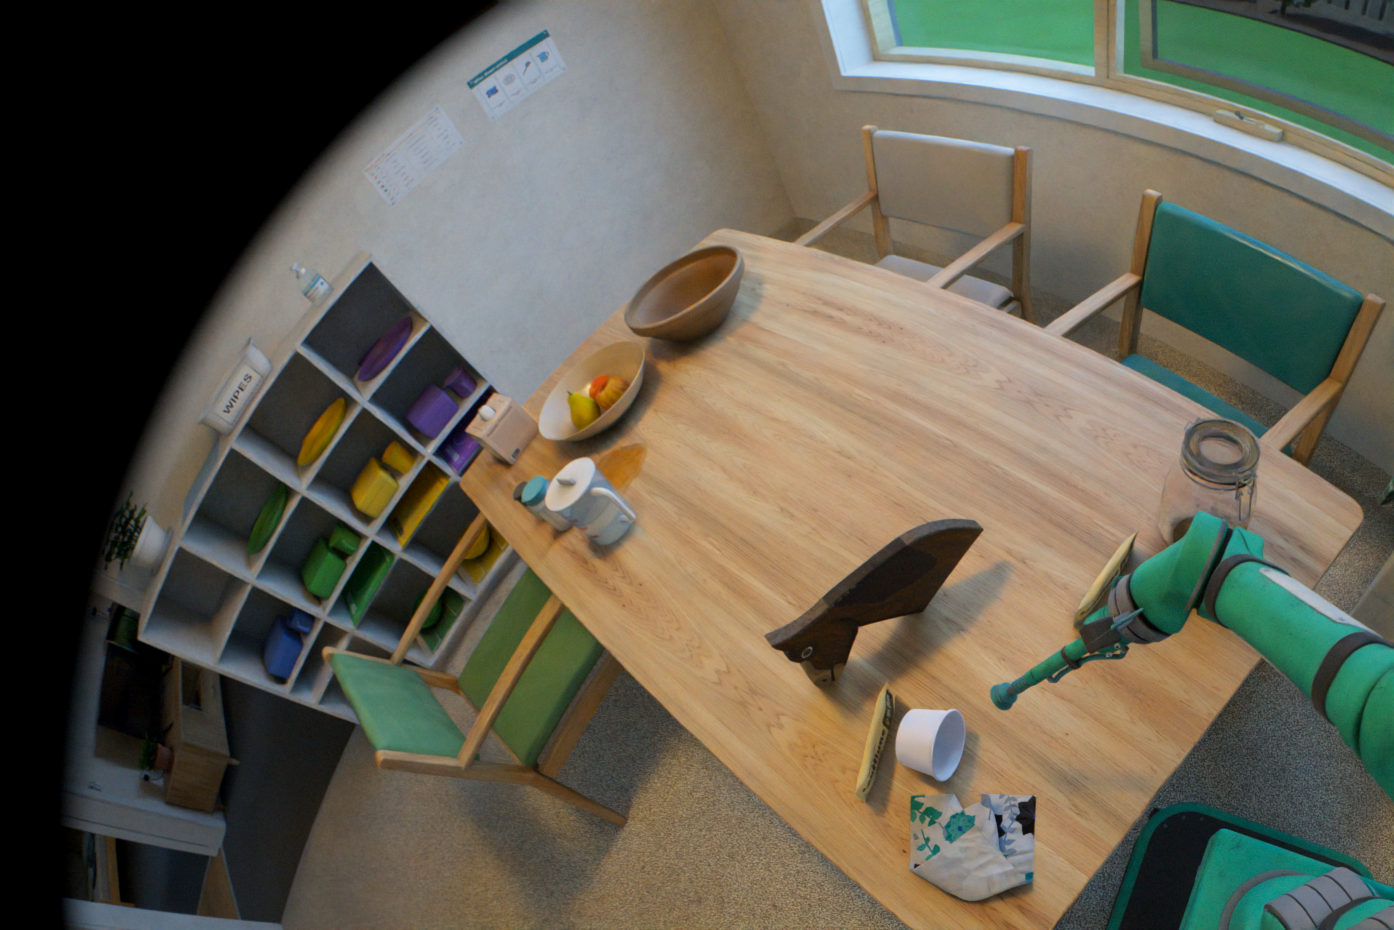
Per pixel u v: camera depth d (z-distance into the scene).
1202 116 1.023
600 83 0.837
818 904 1.670
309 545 1.132
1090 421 1.017
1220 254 1.022
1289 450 1.362
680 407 1.053
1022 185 1.119
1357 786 1.694
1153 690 0.946
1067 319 1.168
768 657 0.964
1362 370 1.448
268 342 0.545
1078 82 1.064
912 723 0.861
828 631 0.840
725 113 1.306
